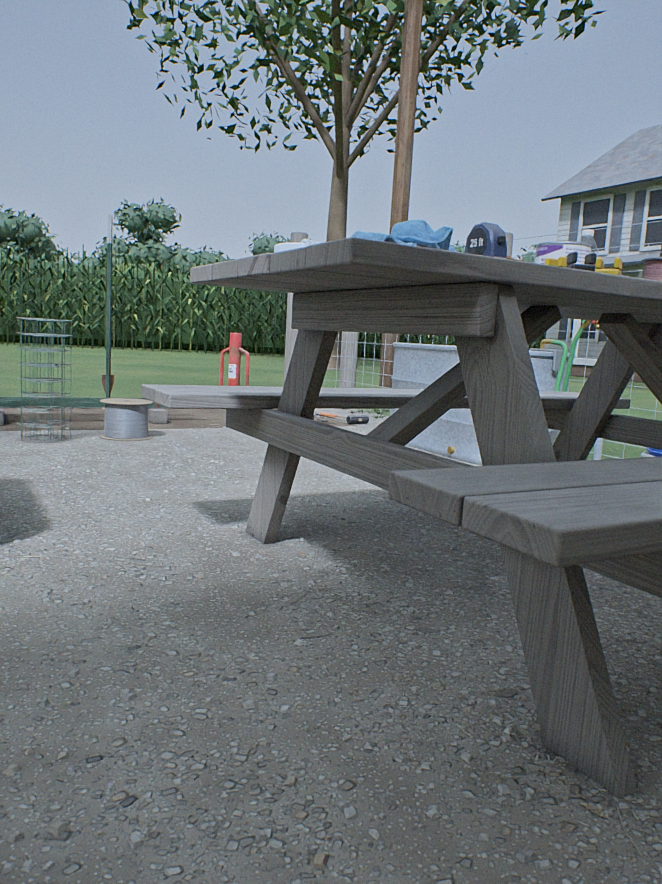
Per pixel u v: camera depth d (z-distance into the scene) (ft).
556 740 3.423
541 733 3.509
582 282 3.942
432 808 2.942
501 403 3.717
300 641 4.477
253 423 6.377
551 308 5.318
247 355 14.521
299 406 5.829
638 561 2.853
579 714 3.294
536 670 3.531
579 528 2.159
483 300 3.670
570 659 3.336
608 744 3.164
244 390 6.543
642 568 2.837
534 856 2.718
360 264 3.223
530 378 3.643
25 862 2.524
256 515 6.679
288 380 6.005
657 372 6.093
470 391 3.934
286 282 4.570
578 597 3.345
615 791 3.124
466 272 3.525
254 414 6.353
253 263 4.184
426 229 3.910
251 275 4.225
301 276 4.041
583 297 4.371
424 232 3.803
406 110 27.996
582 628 3.298
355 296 4.765
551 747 3.452
